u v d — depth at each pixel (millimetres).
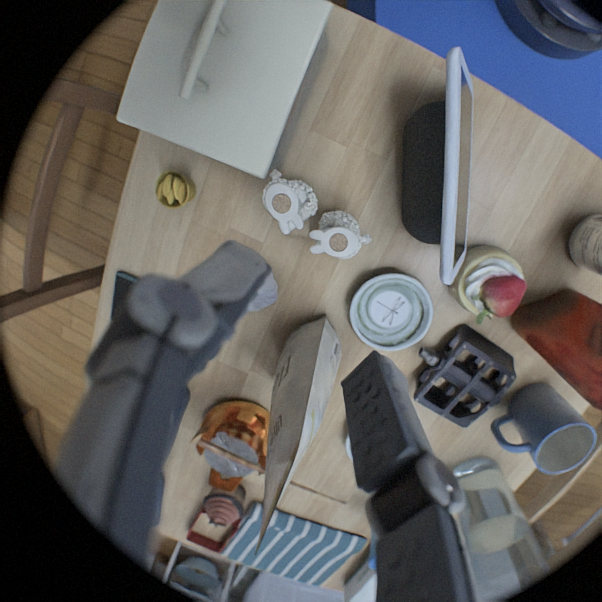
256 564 530
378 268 363
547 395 375
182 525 509
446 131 215
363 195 340
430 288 370
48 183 431
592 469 1370
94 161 987
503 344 390
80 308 1149
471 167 330
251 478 463
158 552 1637
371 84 308
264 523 206
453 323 382
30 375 1261
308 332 342
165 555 1641
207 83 239
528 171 329
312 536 482
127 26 856
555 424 330
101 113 940
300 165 332
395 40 295
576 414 338
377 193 339
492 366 366
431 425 427
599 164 324
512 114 313
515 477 459
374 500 58
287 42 230
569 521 1496
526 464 451
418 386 388
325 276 367
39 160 980
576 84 409
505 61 404
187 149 328
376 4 387
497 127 317
